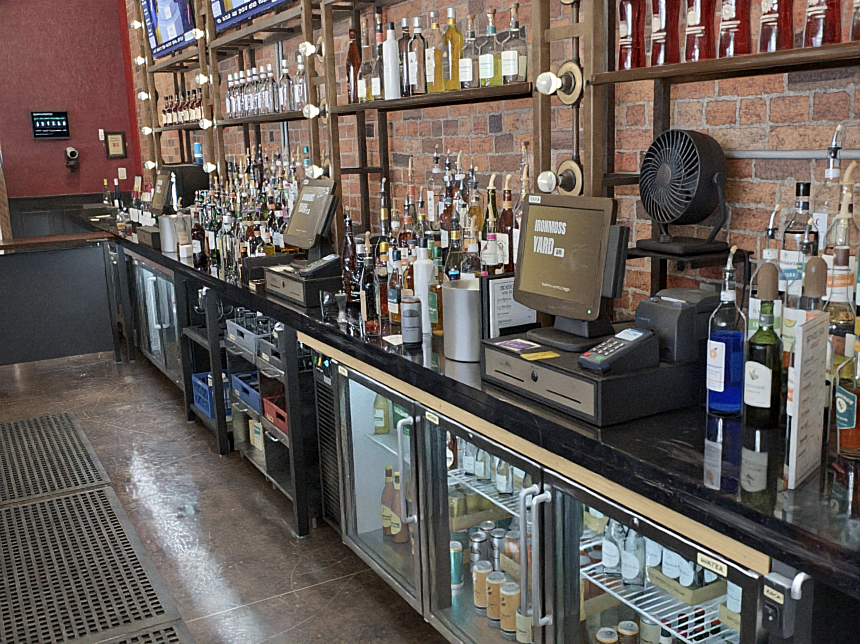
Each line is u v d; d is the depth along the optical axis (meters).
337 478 3.777
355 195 4.737
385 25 4.182
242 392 4.650
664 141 2.510
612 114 2.812
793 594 1.481
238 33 5.080
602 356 1.980
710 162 2.337
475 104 3.588
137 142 9.494
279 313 3.612
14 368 7.160
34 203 9.358
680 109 2.617
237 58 5.977
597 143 2.492
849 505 1.516
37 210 9.392
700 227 2.608
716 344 1.974
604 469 1.868
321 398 3.744
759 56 1.941
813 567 1.425
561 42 3.059
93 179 9.624
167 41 6.551
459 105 3.696
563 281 2.221
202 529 4.026
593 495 2.044
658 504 1.840
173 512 4.225
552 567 2.234
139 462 4.914
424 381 2.548
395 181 4.303
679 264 2.693
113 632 3.182
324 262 3.540
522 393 2.215
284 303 3.619
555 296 2.247
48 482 4.642
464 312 2.542
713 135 2.519
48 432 5.468
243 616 3.271
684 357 2.049
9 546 3.902
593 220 2.126
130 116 9.640
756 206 2.419
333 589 3.444
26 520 4.172
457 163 3.429
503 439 2.345
